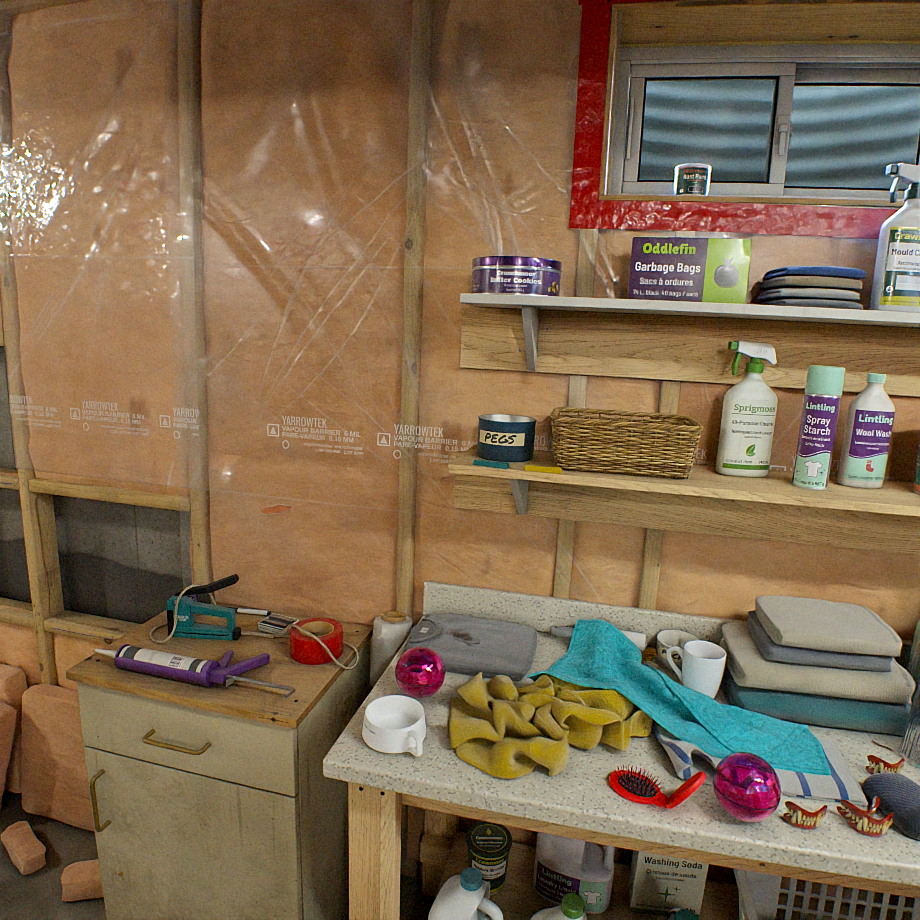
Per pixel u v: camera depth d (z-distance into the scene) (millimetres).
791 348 1306
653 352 1370
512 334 1432
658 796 982
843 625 1207
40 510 1910
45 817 1926
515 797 981
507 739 1114
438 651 1384
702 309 1156
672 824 933
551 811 967
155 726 1334
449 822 1680
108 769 1392
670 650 1310
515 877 1550
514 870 1571
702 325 1337
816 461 1184
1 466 2022
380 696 1242
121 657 1355
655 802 974
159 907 1442
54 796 1901
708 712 1169
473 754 1071
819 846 893
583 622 1486
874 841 903
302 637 1443
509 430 1310
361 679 1615
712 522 1407
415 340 1507
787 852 893
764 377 1328
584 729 1095
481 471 1266
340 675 1472
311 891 1399
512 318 1425
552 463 1334
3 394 1967
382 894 1123
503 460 1323
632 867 1473
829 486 1230
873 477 1217
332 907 1536
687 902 1434
